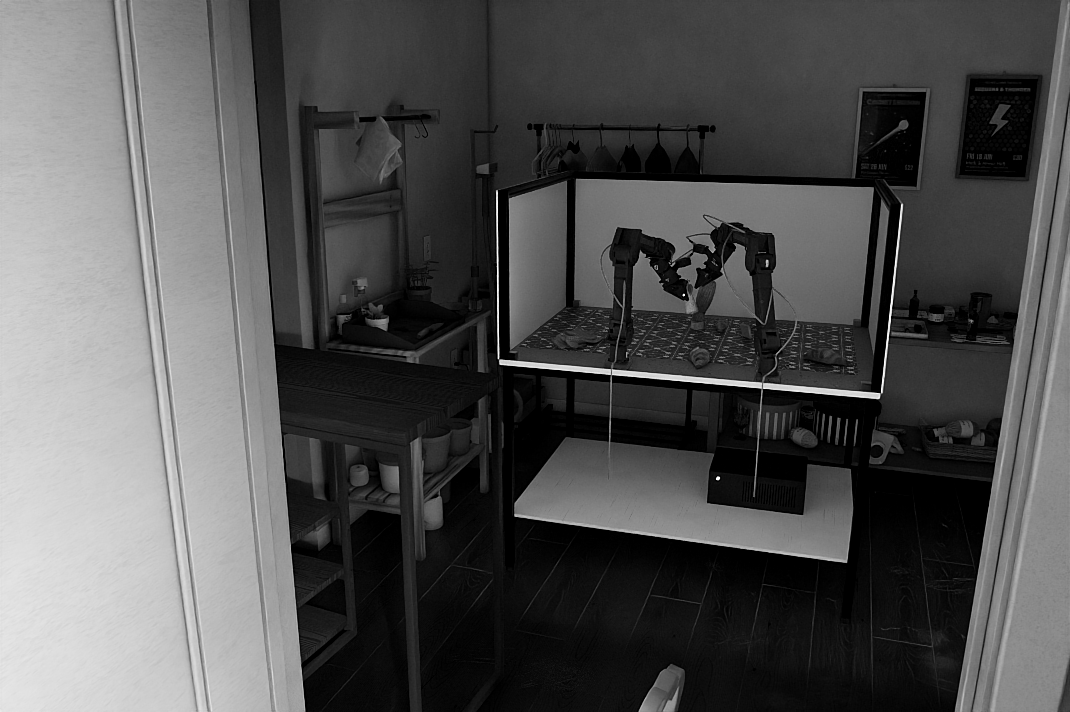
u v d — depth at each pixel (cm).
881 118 417.0
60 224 85.0
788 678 276.5
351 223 358.8
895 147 418.2
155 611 102.0
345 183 351.7
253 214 116.8
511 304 326.2
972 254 419.3
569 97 465.1
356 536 368.5
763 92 432.4
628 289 303.0
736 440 425.5
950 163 412.5
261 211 119.3
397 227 395.8
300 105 318.1
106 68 87.9
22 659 85.8
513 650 291.6
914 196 421.4
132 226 93.2
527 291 343.3
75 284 87.3
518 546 360.3
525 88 471.7
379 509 349.4
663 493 354.7
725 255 319.9
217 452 107.3
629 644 294.7
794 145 433.9
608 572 340.1
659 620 308.4
